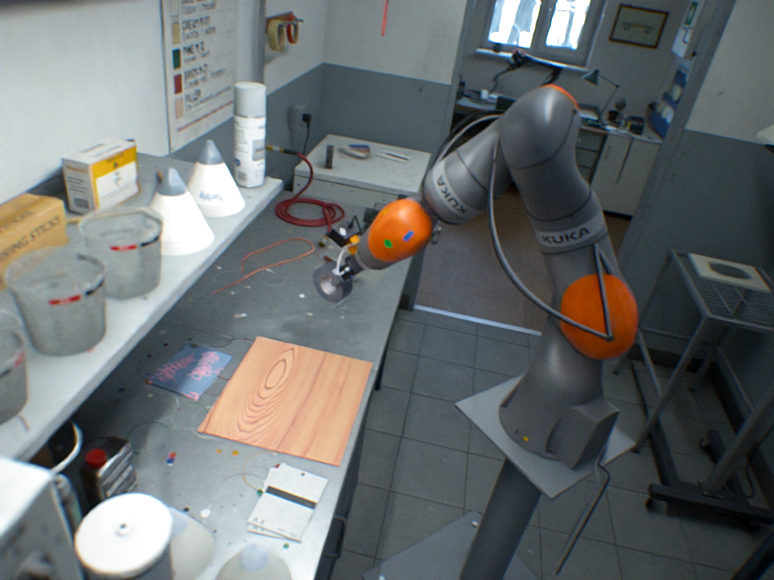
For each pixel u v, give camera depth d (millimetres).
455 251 4063
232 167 1893
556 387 1260
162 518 649
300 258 1884
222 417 1242
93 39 1073
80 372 666
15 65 901
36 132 981
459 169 1097
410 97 2713
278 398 1315
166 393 1285
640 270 2933
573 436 1279
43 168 1018
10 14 867
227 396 1298
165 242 914
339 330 1575
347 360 1464
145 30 1234
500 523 1557
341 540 1275
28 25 908
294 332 1540
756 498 2429
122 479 1000
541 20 5010
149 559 607
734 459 2144
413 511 2161
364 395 1366
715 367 3099
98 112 1138
